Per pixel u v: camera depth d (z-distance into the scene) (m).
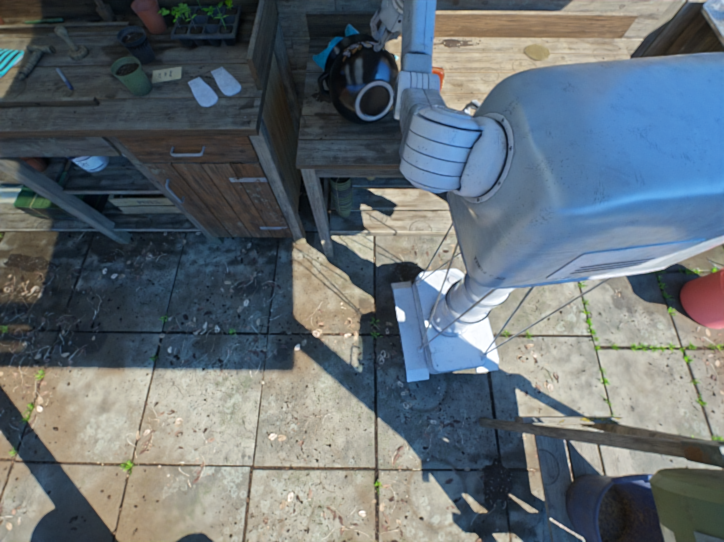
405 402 1.520
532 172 0.371
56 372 1.589
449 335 1.377
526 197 0.378
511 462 1.426
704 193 0.347
